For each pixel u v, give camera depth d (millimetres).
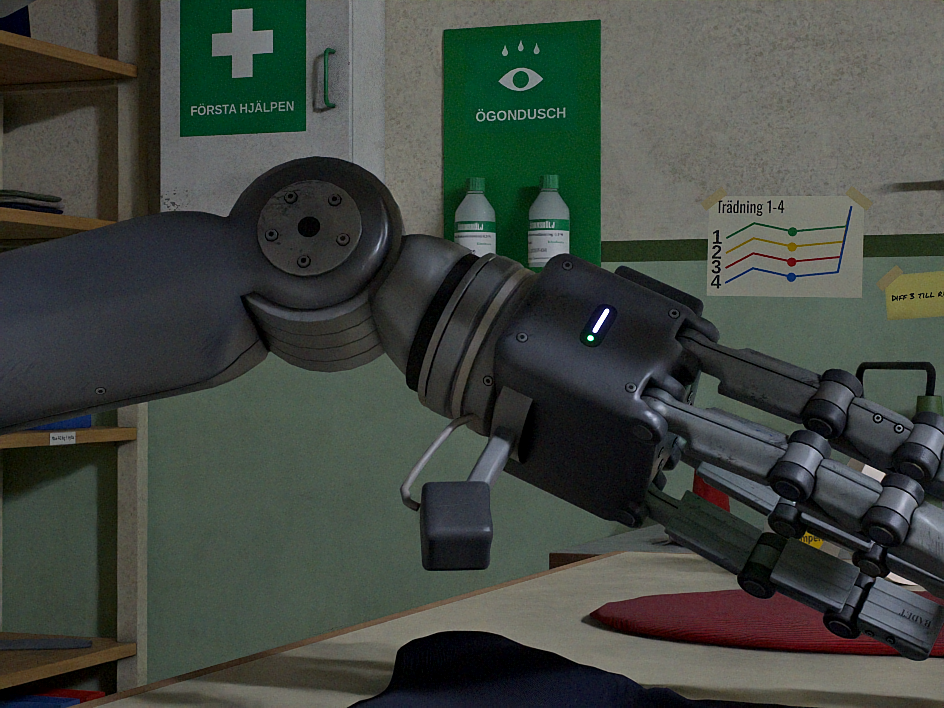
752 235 3227
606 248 3318
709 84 3256
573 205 3333
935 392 3120
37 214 3281
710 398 3252
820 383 697
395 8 3460
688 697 808
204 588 3590
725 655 924
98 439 3451
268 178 748
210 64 3428
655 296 713
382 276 734
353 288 729
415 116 3445
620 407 690
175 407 3614
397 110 3458
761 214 3222
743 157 3234
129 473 3575
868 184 3161
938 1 3123
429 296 726
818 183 3190
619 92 3311
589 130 3324
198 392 3597
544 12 3360
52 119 3712
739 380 703
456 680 794
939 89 3121
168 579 3617
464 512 692
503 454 715
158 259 735
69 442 3366
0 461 3704
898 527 666
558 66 3344
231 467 3571
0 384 736
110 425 3663
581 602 1128
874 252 3156
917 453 680
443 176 3426
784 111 3210
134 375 742
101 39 3675
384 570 3461
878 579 731
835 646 925
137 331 733
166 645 3618
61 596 3699
